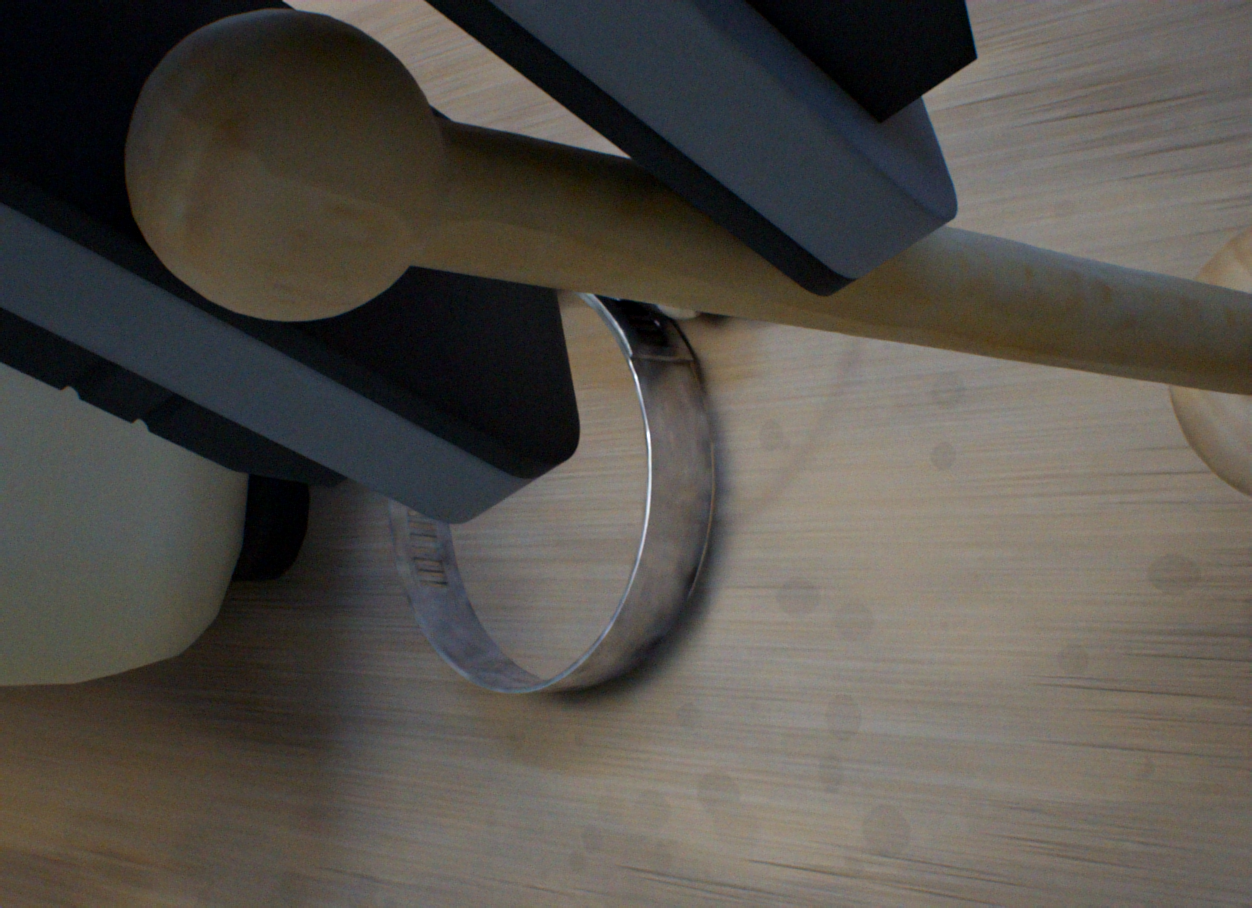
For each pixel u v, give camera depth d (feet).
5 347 0.276
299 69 0.225
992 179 0.580
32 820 1.046
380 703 0.806
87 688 1.006
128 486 0.742
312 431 0.282
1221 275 0.426
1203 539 0.520
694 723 0.664
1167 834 0.524
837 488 0.620
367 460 0.290
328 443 0.285
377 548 0.813
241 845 0.883
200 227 0.226
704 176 0.250
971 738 0.575
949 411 0.588
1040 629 0.559
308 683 0.848
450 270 0.260
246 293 0.233
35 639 0.734
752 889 0.640
